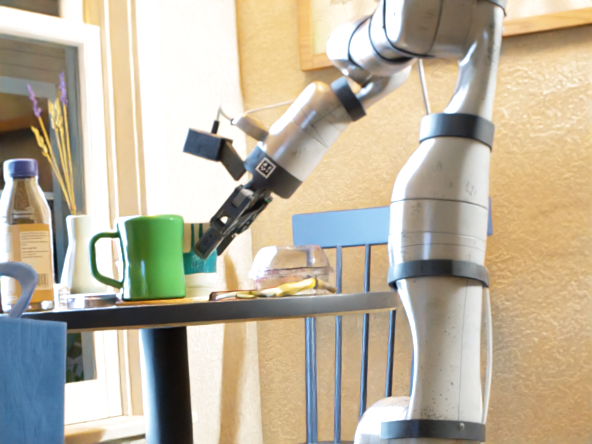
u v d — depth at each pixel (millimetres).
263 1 2372
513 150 2080
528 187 2072
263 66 2391
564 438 2085
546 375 2093
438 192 1005
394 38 1039
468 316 1017
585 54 1973
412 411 1004
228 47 2388
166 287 1345
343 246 2221
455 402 1009
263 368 2479
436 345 1005
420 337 1008
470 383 1020
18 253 1430
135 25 2125
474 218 1012
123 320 1270
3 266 1352
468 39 1020
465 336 1015
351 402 2356
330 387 2382
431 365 1003
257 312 1294
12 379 1112
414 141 2201
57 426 1160
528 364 2113
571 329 2054
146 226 1333
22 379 1124
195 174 2301
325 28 2268
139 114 2143
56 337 1160
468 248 1010
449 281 1006
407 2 1001
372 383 2321
